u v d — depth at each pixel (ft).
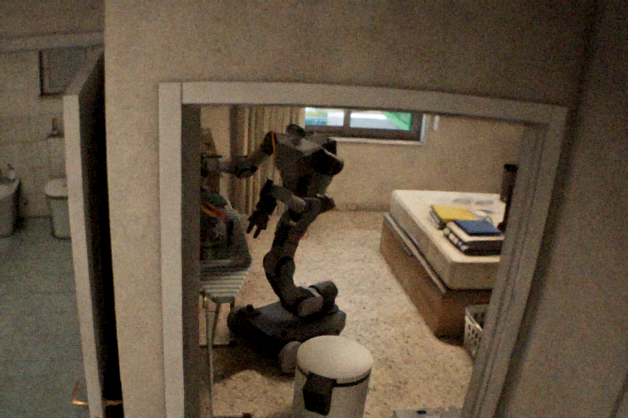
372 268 17.632
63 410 12.176
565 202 5.453
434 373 13.622
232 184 20.181
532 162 5.412
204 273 10.710
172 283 5.501
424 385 13.255
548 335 5.888
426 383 13.315
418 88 4.880
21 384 12.779
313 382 9.491
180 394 6.114
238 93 4.722
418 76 4.826
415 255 15.807
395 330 15.011
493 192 21.280
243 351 14.079
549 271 5.820
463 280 14.162
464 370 13.744
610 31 4.468
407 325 15.218
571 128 5.169
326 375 9.545
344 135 19.932
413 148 20.169
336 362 9.770
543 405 5.994
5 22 7.317
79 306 6.214
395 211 17.332
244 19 4.465
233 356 13.909
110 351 8.353
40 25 7.414
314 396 9.457
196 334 6.246
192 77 4.659
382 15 4.539
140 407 6.198
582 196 5.173
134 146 4.890
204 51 4.563
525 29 4.666
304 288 14.186
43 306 15.363
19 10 7.266
